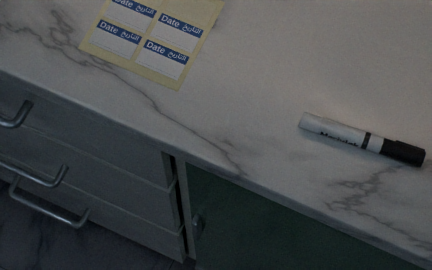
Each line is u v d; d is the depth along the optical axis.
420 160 0.774
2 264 1.665
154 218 1.276
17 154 1.307
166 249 1.476
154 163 0.982
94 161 1.113
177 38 0.838
